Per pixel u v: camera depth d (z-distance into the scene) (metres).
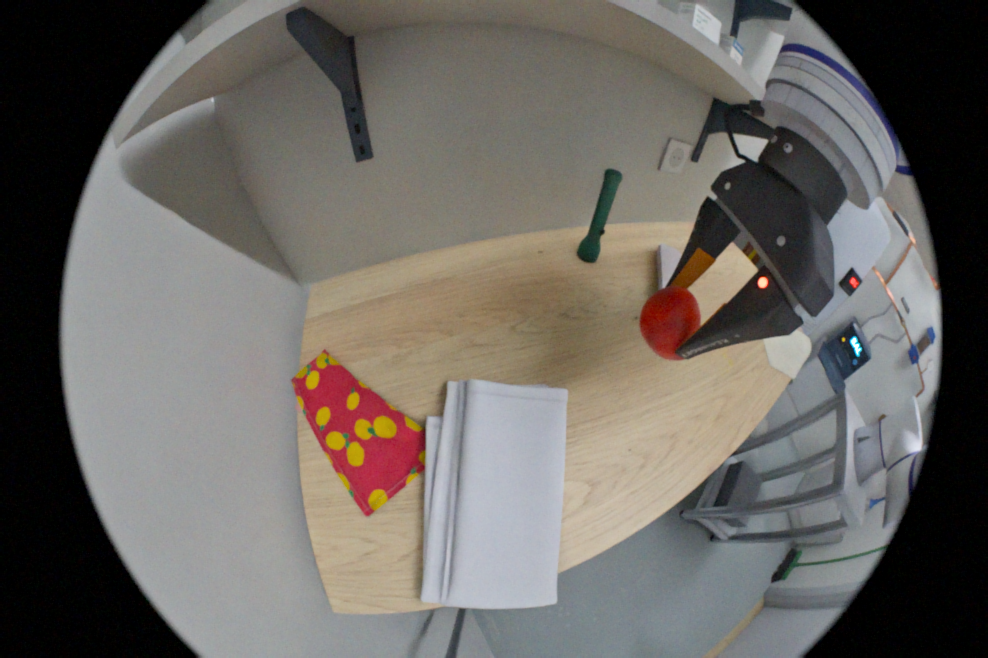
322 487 0.225
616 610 0.629
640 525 0.217
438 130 0.285
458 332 0.354
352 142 0.248
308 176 0.259
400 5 0.082
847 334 0.518
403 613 0.285
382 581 0.174
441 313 0.371
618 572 0.744
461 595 0.156
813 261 0.057
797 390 0.776
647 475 0.251
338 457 0.247
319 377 0.299
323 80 0.165
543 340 0.352
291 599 0.112
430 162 0.322
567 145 0.357
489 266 0.430
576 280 0.422
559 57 0.225
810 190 0.054
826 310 0.563
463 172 0.353
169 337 0.098
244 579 0.077
